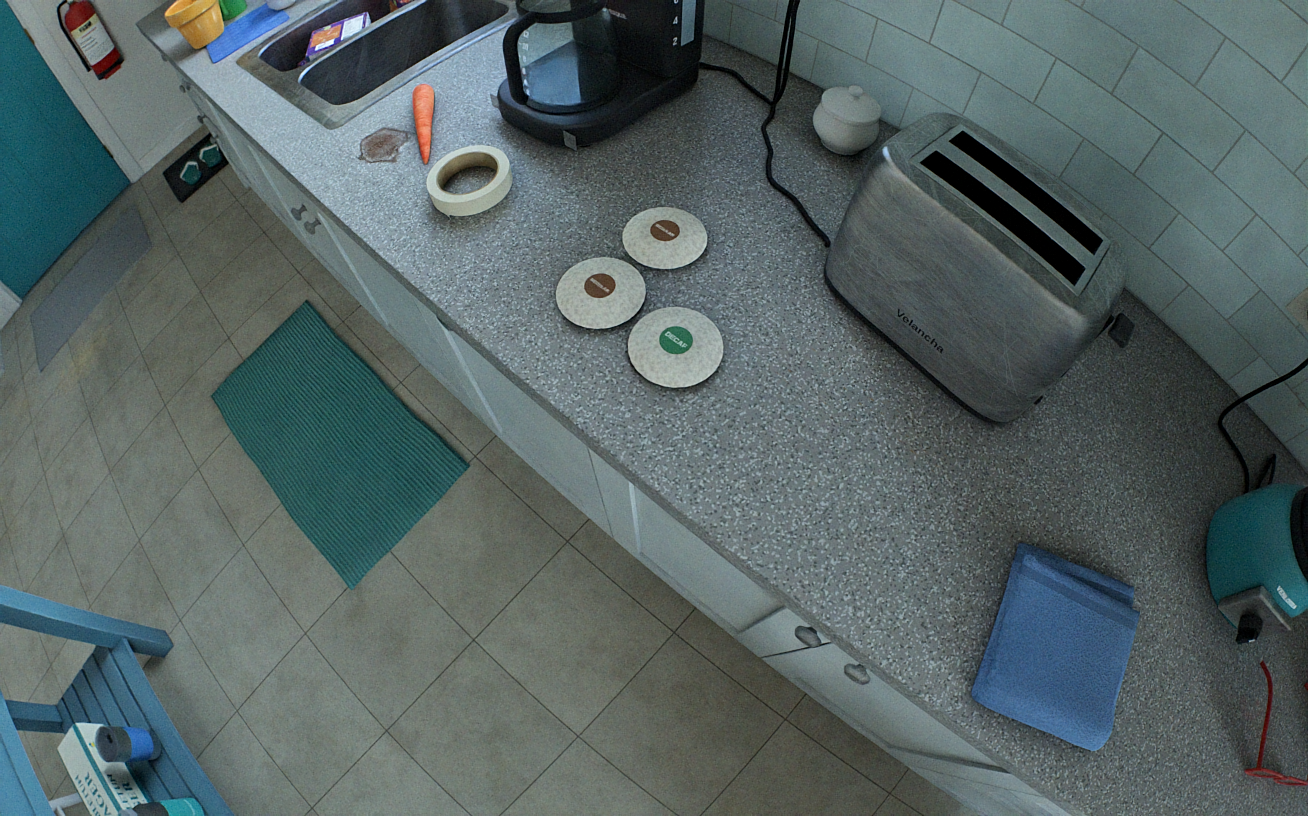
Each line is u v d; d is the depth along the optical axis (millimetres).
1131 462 558
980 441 564
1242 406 597
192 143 2118
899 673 471
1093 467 555
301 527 1392
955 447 561
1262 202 427
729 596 934
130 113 1788
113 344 1633
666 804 1169
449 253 645
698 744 1231
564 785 1180
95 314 1693
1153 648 469
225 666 1224
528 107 697
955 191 450
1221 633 469
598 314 597
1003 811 826
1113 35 444
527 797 1162
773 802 1173
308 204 1028
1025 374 481
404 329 1283
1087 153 579
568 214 670
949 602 497
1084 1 439
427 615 1331
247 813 1059
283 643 1270
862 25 668
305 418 1527
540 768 1194
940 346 539
